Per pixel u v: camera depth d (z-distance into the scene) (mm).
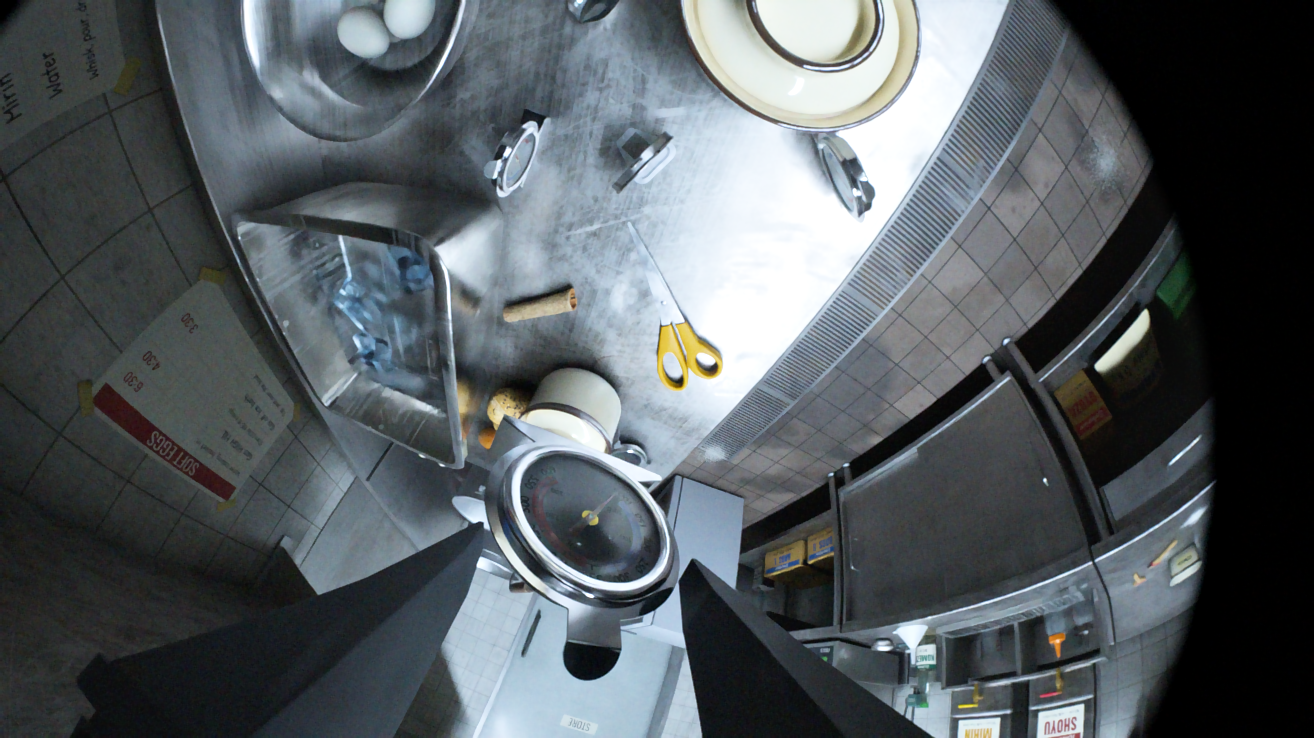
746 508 1842
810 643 1086
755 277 249
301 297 335
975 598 436
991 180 263
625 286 313
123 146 98
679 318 307
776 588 2012
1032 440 369
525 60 169
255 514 446
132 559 215
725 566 1538
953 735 376
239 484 397
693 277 276
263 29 111
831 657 889
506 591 1973
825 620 1448
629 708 1770
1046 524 283
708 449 1585
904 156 112
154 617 170
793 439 1299
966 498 577
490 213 267
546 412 385
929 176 383
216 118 148
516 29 149
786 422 1250
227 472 369
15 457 91
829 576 1381
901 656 862
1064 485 246
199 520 335
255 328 341
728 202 210
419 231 209
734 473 1645
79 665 66
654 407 430
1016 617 343
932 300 599
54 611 73
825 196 168
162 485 268
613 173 229
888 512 916
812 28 56
